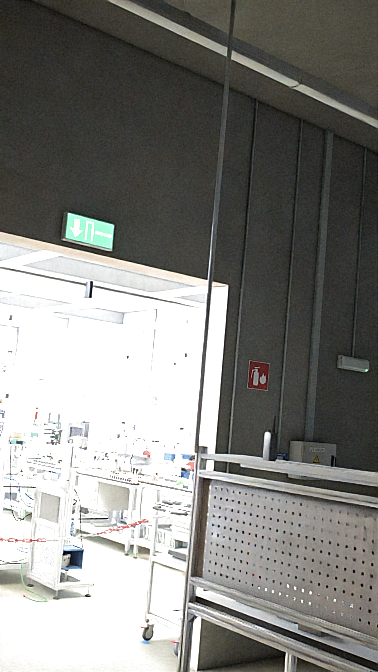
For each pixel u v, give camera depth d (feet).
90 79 15.499
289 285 18.743
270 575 9.596
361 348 20.403
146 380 54.779
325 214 19.566
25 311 48.257
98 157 15.550
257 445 17.966
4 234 14.337
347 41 15.266
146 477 31.560
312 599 9.014
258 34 15.292
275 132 18.699
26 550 25.383
